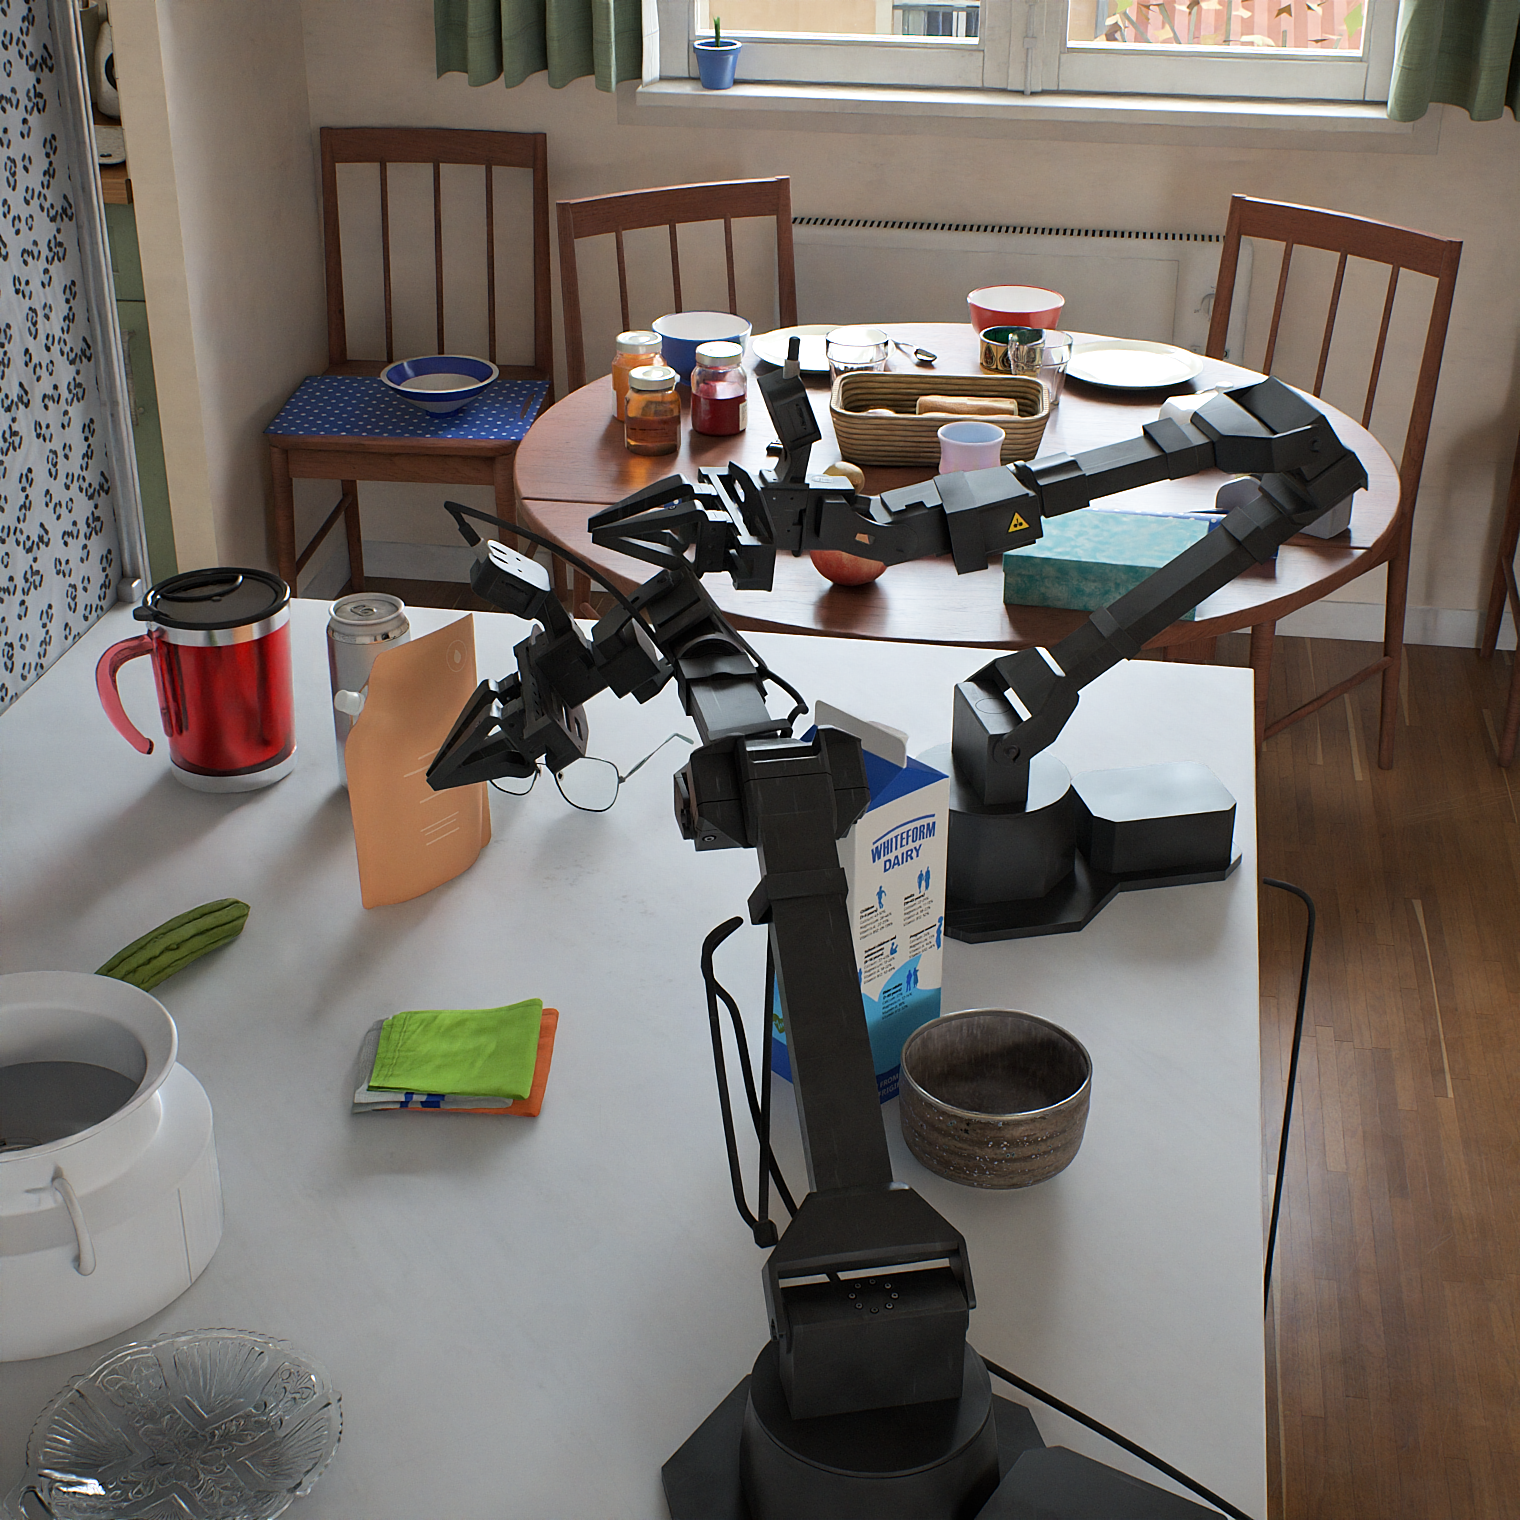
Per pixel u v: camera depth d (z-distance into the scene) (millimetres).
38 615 2140
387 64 4112
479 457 3895
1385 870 3576
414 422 3965
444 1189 1496
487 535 4491
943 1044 1540
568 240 3683
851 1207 1205
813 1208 1203
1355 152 3925
